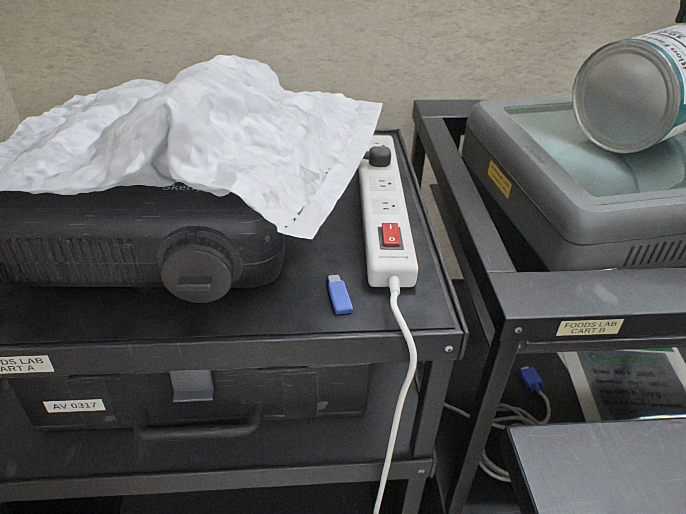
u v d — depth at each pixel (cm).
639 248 72.6
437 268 65.5
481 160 91.4
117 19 102.7
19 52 105.0
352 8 104.6
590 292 67.1
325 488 133.5
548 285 67.9
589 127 82.5
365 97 115.9
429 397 64.2
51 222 52.9
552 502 57.3
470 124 93.9
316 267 64.6
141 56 107.2
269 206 47.0
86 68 107.8
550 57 113.6
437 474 99.5
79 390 68.4
